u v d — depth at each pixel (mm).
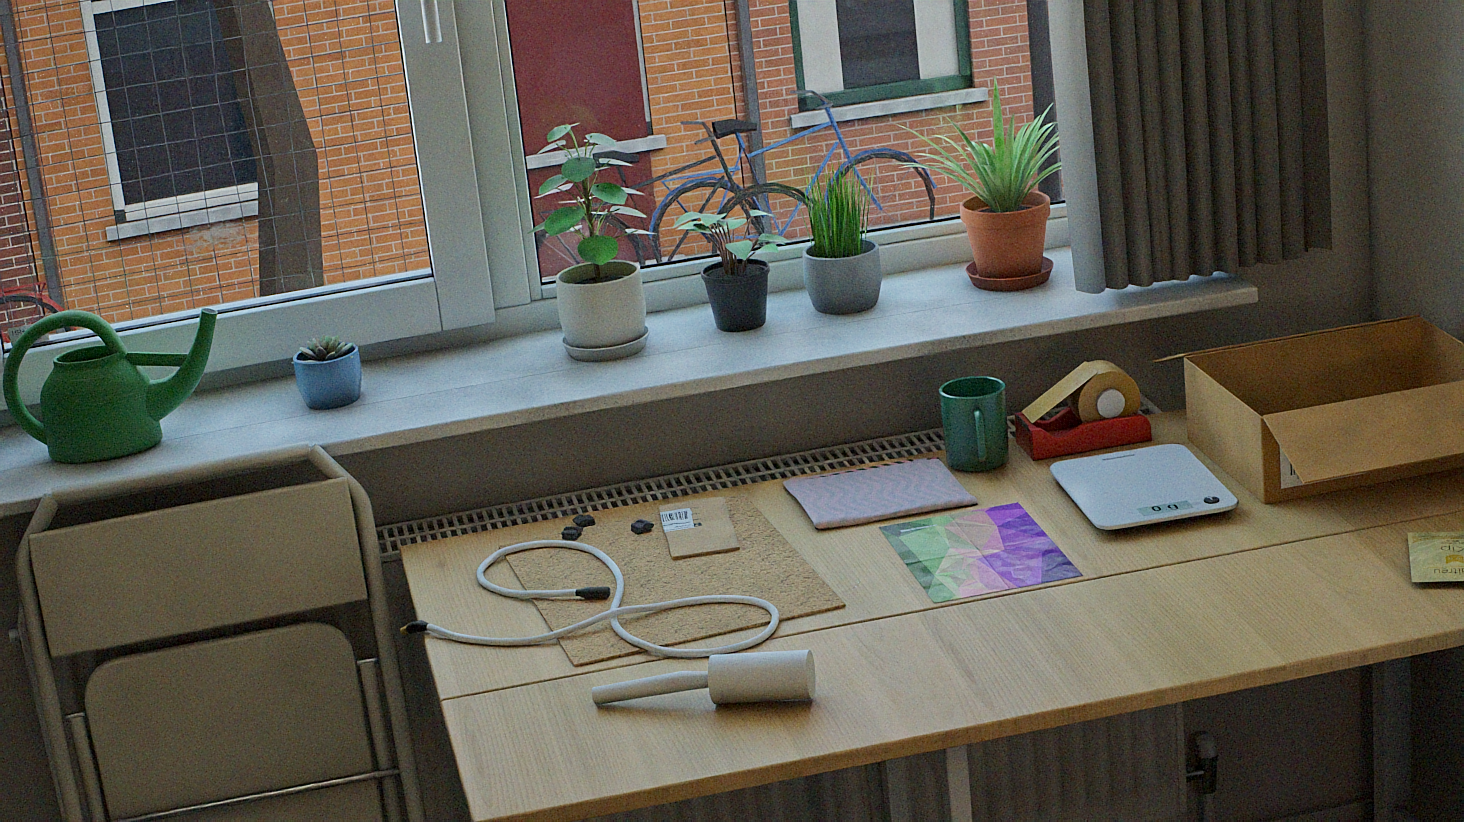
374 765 3390
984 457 3255
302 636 3234
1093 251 3402
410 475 3388
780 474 3422
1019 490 3234
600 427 3428
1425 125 3353
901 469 3318
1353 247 3598
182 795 3255
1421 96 3347
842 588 3013
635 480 3467
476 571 3152
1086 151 3351
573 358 3422
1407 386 3395
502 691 2844
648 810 3501
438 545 3238
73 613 3158
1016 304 3464
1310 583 2917
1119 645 2816
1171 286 3480
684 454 3470
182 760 3242
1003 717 2688
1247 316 3597
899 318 3452
